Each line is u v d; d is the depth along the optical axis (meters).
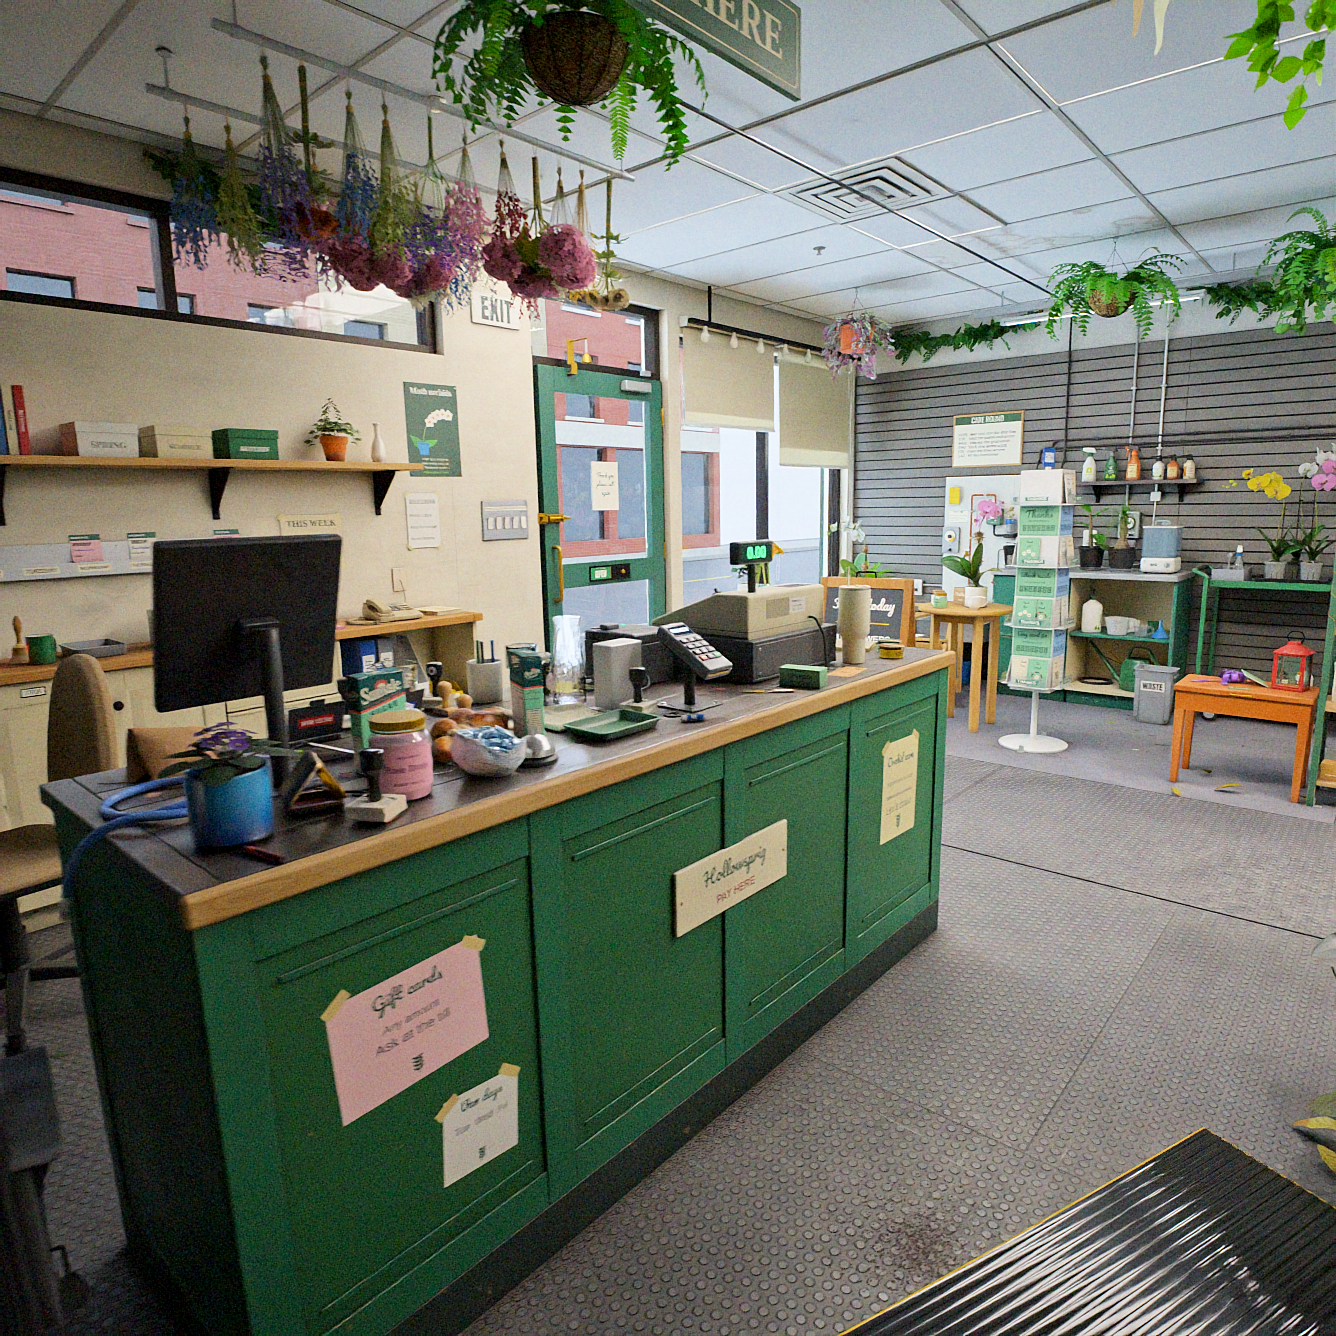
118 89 2.726
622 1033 1.684
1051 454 4.637
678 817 1.744
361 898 1.216
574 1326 1.448
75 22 2.337
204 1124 1.142
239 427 3.506
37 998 2.473
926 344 6.559
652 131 3.170
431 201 3.842
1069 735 5.078
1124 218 4.216
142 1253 1.538
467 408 4.316
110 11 2.294
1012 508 4.813
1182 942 2.674
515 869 1.434
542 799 1.430
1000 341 6.272
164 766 1.469
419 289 3.207
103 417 3.139
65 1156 1.849
